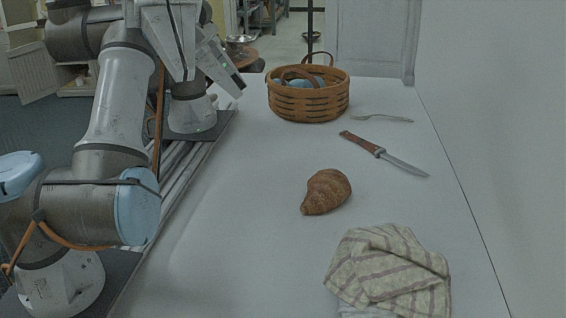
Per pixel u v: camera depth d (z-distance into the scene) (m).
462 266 0.545
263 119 1.041
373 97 1.175
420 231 0.622
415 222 0.643
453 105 0.811
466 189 0.699
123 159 0.382
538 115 0.431
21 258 0.388
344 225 0.644
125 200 0.355
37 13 3.568
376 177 0.773
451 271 0.538
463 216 0.651
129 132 0.405
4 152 2.502
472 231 0.614
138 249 0.557
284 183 0.762
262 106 1.124
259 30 5.463
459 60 0.771
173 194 0.684
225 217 0.670
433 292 0.464
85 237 0.366
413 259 0.475
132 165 0.389
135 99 0.422
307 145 0.902
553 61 0.391
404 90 1.231
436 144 0.894
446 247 0.584
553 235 0.377
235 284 0.534
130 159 0.388
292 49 4.766
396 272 0.461
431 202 0.692
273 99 1.021
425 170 0.791
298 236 0.623
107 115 0.398
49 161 2.363
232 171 0.807
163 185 0.764
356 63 3.344
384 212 0.671
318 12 7.623
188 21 0.355
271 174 0.793
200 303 0.503
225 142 0.925
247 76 1.388
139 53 0.431
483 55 0.629
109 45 0.423
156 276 0.547
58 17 0.431
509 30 0.515
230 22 3.395
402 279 0.456
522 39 0.473
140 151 0.404
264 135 0.954
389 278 0.455
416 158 0.837
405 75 1.262
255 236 0.625
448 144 0.839
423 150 0.869
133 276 0.540
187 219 0.667
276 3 6.609
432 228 0.627
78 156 0.375
